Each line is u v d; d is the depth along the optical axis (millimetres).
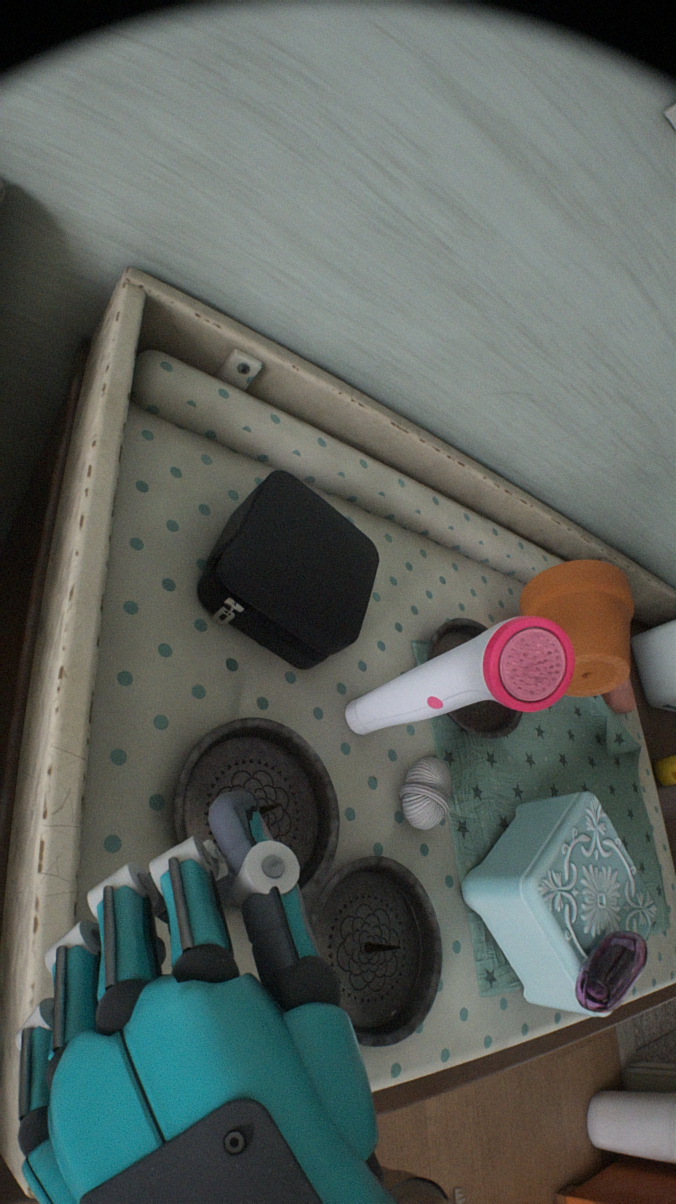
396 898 385
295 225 365
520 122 306
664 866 641
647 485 635
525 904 382
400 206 356
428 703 353
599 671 535
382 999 351
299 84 285
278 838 346
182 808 304
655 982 553
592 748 624
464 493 595
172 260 380
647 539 735
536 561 643
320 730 401
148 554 364
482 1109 1440
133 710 323
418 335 451
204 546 394
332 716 412
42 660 292
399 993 360
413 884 384
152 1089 79
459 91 291
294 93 290
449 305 427
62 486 361
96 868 283
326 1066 87
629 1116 1565
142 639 342
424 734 465
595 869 418
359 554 408
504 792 502
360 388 497
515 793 511
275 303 418
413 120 306
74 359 428
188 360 430
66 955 111
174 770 326
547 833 419
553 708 601
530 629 296
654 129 303
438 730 476
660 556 775
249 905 109
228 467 433
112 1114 79
